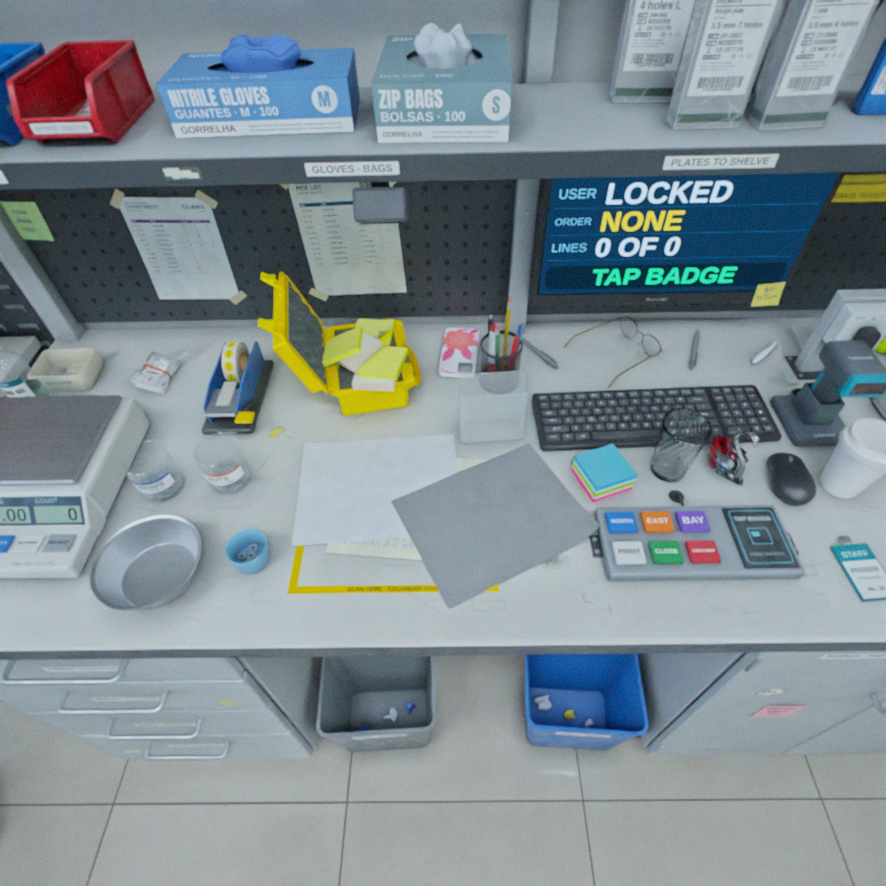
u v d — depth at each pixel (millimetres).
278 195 1030
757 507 900
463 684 1636
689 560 844
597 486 911
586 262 1042
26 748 1547
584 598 831
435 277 1162
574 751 1516
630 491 956
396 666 1511
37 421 957
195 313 1228
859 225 1078
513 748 1524
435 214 1058
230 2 832
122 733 1230
